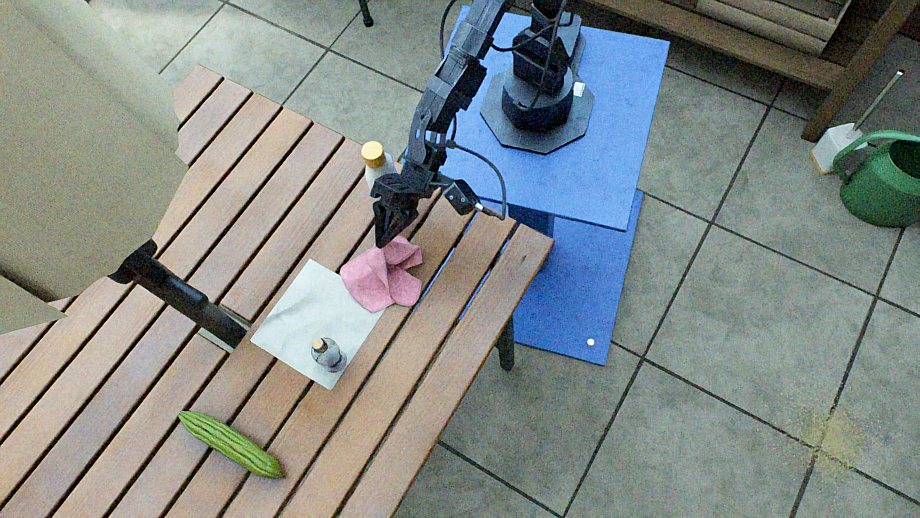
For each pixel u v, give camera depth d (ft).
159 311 3.565
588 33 4.318
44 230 1.668
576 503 5.243
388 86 7.078
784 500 5.155
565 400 5.578
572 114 4.032
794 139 6.462
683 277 5.964
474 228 3.628
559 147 3.960
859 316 5.703
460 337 3.377
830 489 5.166
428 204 3.710
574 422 5.498
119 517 3.133
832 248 5.974
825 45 6.017
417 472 3.127
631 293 5.927
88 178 1.688
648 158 6.489
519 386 5.655
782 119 6.564
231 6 7.709
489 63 4.274
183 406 3.330
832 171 6.243
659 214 6.232
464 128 4.080
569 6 7.355
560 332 5.780
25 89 1.493
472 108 4.138
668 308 5.854
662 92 6.799
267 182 3.848
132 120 1.805
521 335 5.793
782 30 5.919
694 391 5.539
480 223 3.638
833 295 5.794
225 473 3.181
